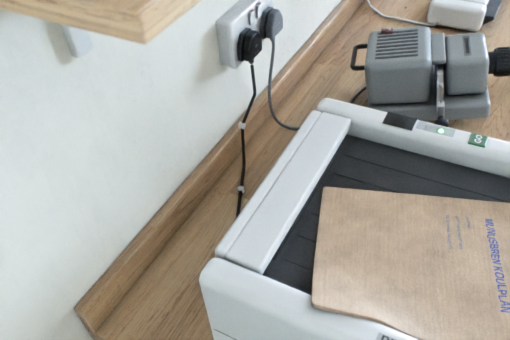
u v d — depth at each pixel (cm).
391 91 95.5
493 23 125.7
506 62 91.0
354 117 73.2
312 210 65.2
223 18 80.4
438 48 93.7
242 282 54.6
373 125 72.1
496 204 63.0
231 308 56.2
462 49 92.3
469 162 68.0
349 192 66.3
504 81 108.6
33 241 59.9
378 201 64.9
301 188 63.8
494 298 53.7
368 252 59.4
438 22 124.5
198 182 87.3
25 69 51.5
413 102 96.4
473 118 94.6
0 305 58.5
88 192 65.9
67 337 71.5
